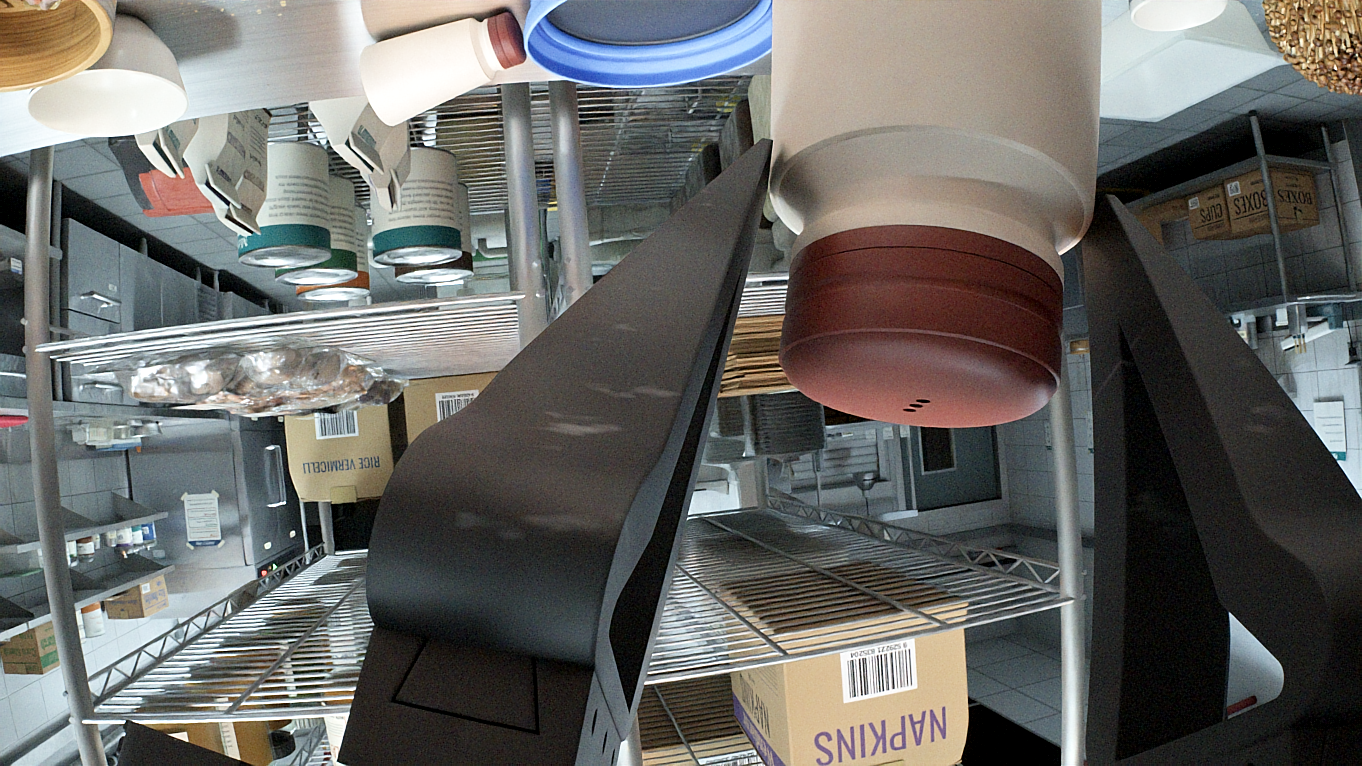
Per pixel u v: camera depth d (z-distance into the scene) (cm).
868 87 10.1
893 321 9.7
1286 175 324.7
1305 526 7.2
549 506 6.6
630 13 57.0
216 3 46.4
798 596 101.0
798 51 11.2
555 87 73.1
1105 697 10.1
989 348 9.6
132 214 322.4
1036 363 9.8
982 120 9.6
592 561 6.4
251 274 478.8
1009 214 10.1
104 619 384.2
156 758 6.3
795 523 166.6
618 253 233.9
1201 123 336.5
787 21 11.7
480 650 6.8
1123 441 10.3
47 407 64.5
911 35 10.0
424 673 6.7
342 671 82.3
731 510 195.0
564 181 72.9
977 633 673.9
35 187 64.0
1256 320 396.9
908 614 88.3
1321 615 6.0
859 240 10.2
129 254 325.9
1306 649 6.1
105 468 410.8
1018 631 677.0
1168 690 9.6
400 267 157.9
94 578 380.6
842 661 87.4
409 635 6.8
